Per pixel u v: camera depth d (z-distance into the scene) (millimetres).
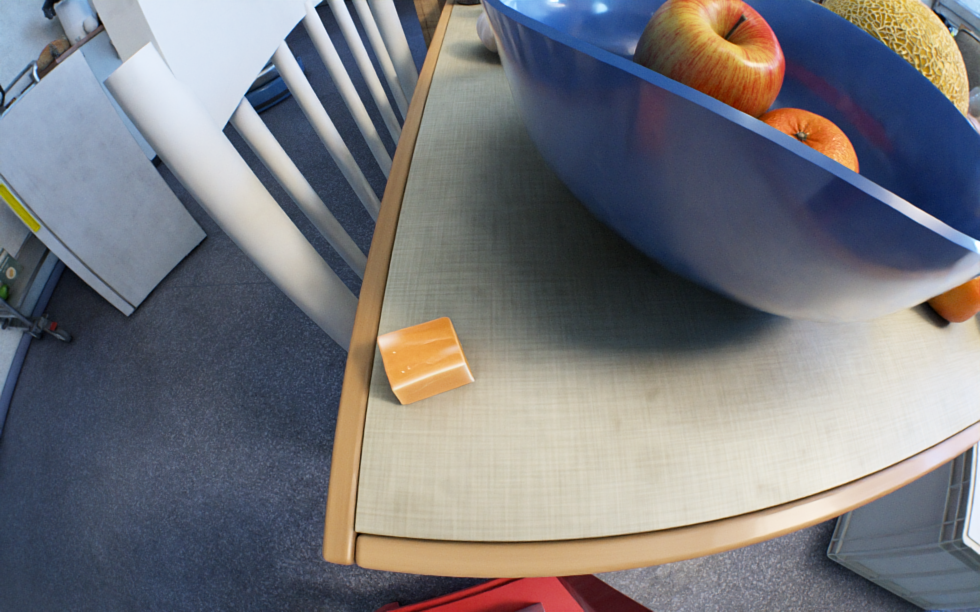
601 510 106
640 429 119
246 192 138
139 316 1067
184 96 100
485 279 155
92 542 628
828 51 138
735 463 108
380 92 347
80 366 961
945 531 273
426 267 160
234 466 797
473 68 259
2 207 834
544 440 120
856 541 505
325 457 814
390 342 121
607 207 100
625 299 146
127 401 889
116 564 608
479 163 194
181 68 97
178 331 1023
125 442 816
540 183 184
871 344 124
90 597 526
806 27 141
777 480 103
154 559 640
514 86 107
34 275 842
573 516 106
